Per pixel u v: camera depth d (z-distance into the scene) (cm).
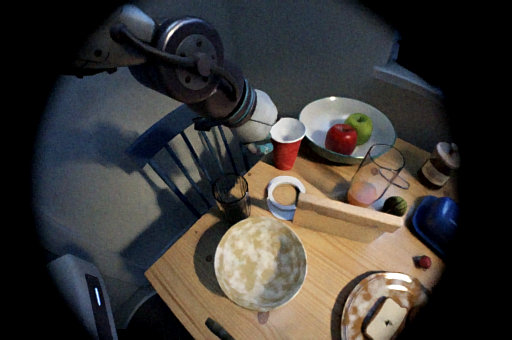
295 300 30.7
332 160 43.0
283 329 28.3
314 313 29.1
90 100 44.9
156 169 51.0
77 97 42.0
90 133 49.0
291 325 28.5
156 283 34.5
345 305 27.9
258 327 28.9
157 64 11.6
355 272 32.0
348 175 44.3
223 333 28.0
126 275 84.9
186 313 31.1
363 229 30.8
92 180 55.6
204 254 37.1
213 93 16.7
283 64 63.3
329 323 28.0
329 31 46.5
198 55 12.5
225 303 31.6
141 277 94.6
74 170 49.9
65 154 46.0
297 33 52.6
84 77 41.0
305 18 47.9
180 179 86.1
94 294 27.1
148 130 46.4
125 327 70.4
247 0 54.2
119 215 69.8
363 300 28.0
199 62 12.4
